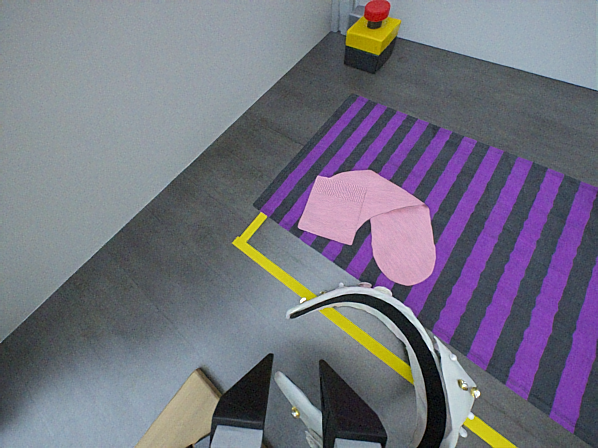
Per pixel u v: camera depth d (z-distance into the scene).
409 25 0.392
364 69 0.385
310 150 0.329
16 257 0.232
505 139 0.301
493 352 0.207
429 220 0.263
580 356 0.198
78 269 0.294
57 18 0.171
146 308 0.262
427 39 0.392
